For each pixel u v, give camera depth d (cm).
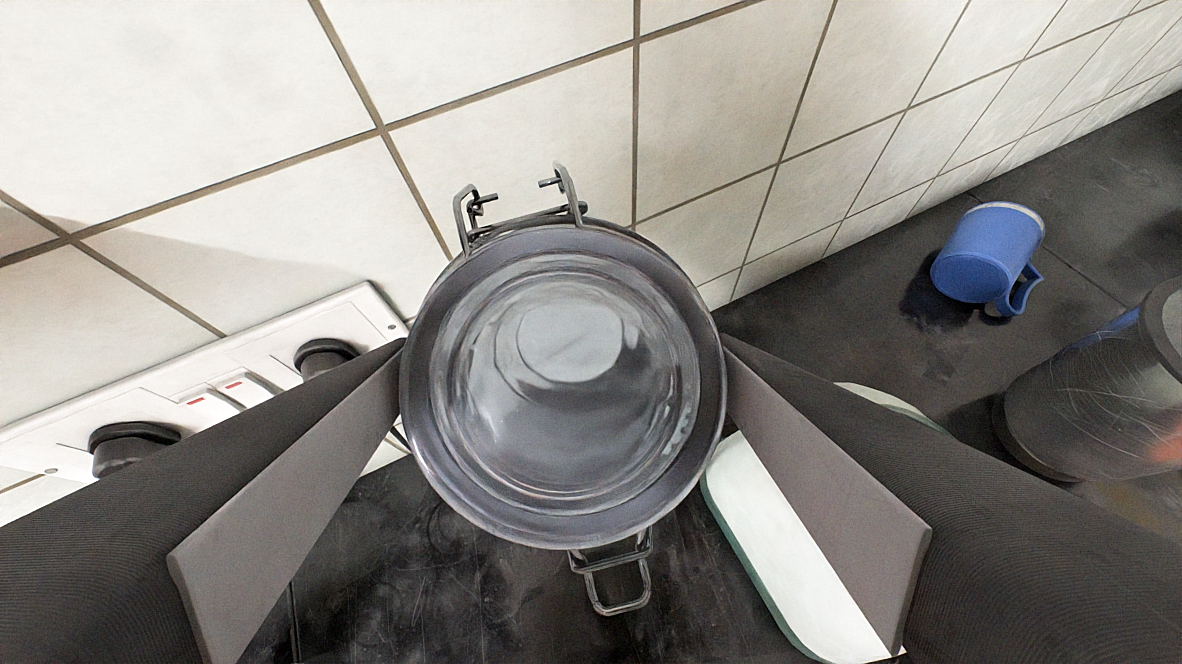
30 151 18.0
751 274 56.9
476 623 44.3
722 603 43.5
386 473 52.6
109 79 17.4
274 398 8.6
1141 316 34.8
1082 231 62.3
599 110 28.3
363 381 9.7
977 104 48.8
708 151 35.7
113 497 5.6
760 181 42.0
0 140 17.4
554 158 29.6
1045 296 57.6
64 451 29.3
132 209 21.2
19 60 16.1
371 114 22.6
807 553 32.8
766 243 52.2
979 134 54.7
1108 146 69.9
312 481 7.4
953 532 5.2
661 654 41.8
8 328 22.8
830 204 51.7
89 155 19.0
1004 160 64.9
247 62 18.9
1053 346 54.1
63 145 18.3
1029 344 54.5
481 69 23.3
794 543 33.7
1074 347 41.4
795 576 34.3
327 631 44.9
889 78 38.7
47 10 15.5
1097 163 68.4
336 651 44.0
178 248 23.5
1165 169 66.7
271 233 25.1
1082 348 40.2
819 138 40.9
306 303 29.9
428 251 31.0
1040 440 44.0
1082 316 55.8
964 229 56.2
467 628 44.1
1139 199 64.3
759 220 47.5
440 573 46.8
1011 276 51.7
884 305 58.8
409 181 26.3
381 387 10.3
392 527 49.5
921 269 61.1
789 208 48.3
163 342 27.4
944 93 44.3
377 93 22.0
